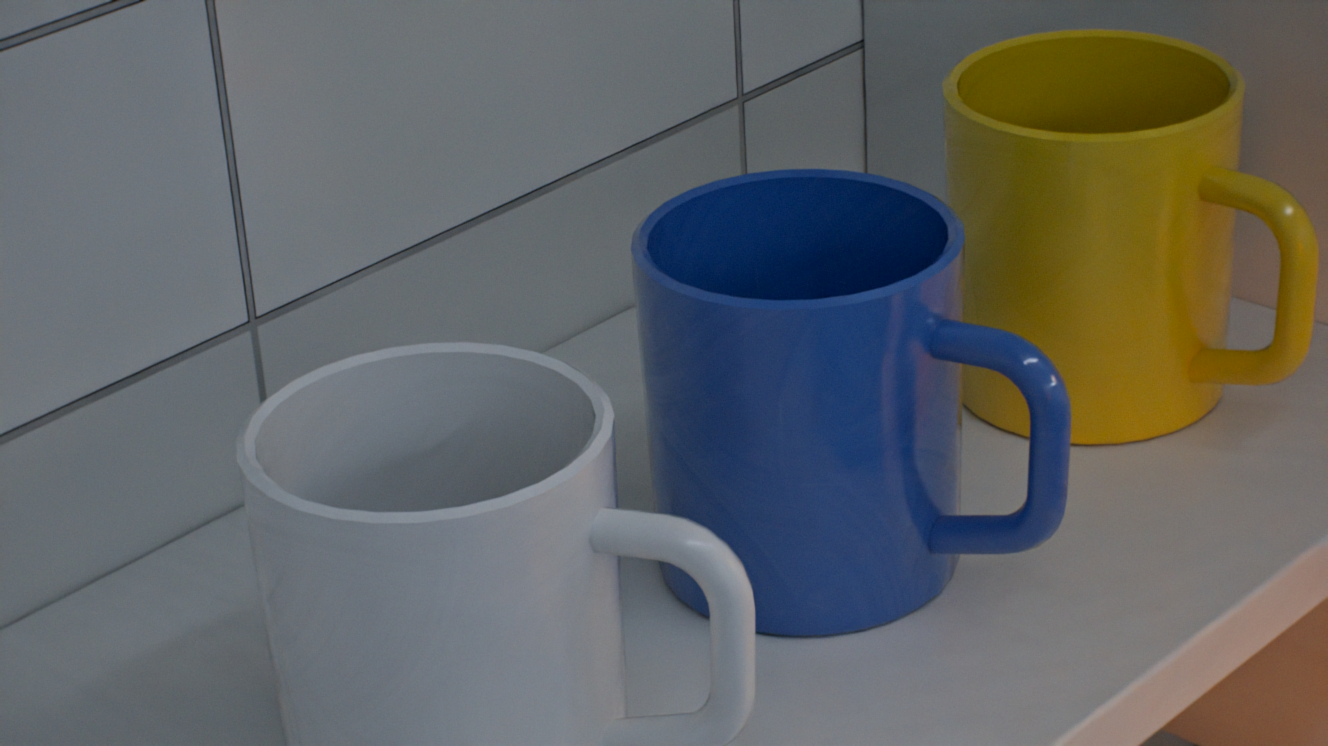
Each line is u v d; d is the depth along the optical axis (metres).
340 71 0.767
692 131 0.883
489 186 0.822
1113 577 0.724
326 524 0.586
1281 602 0.726
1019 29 0.886
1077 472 0.774
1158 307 0.767
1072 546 0.739
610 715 0.633
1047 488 0.679
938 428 0.695
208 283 0.753
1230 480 0.766
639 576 0.737
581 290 0.865
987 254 0.773
